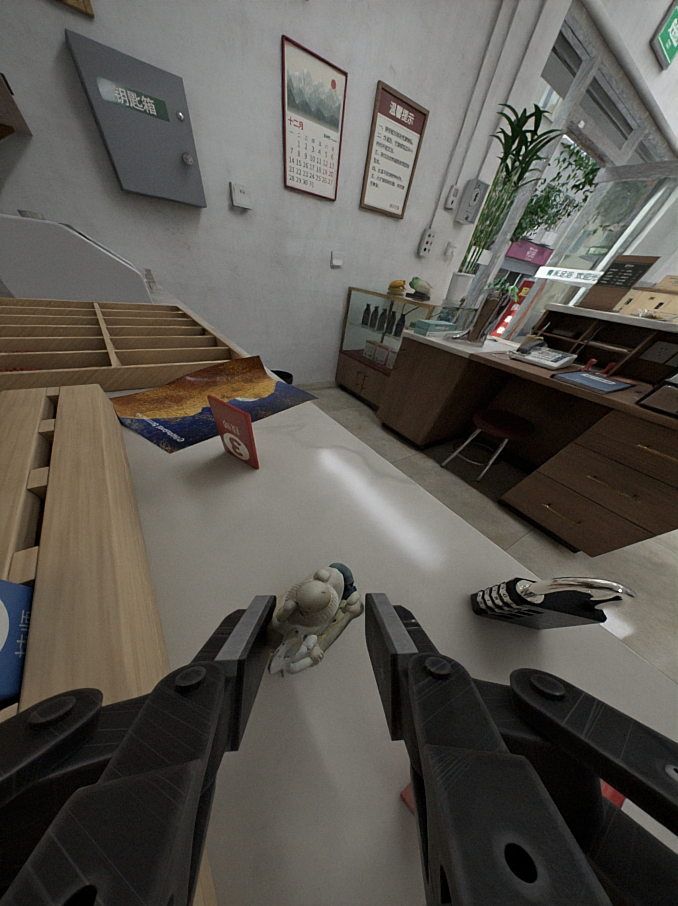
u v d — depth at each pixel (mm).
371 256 1702
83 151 923
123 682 82
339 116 1159
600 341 1166
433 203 1645
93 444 170
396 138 1312
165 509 178
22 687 79
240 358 341
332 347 2093
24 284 511
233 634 65
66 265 518
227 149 1079
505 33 1229
